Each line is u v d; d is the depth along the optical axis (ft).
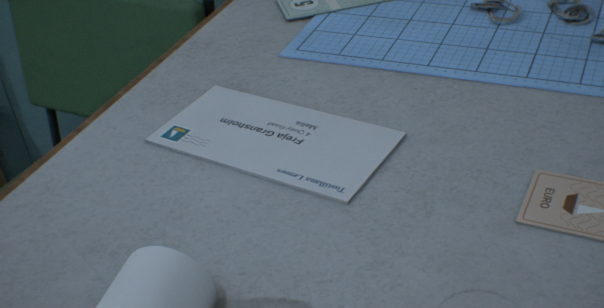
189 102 2.502
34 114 5.537
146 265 1.536
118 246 1.930
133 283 1.496
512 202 1.924
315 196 2.022
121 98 2.569
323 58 2.648
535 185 1.960
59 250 1.939
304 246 1.862
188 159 2.225
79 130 2.429
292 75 2.587
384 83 2.482
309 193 2.035
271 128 2.302
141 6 3.980
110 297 1.484
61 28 4.341
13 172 6.074
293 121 2.323
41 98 4.685
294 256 1.835
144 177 2.171
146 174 2.182
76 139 2.378
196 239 1.923
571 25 2.674
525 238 1.810
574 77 2.381
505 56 2.535
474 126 2.224
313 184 2.049
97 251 1.921
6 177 6.166
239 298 1.736
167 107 2.488
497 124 2.221
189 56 2.781
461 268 1.747
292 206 1.996
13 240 1.991
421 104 2.353
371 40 2.727
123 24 4.095
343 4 2.989
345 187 2.024
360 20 2.874
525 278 1.702
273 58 2.704
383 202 1.973
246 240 1.901
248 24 2.962
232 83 2.581
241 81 2.586
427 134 2.213
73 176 2.210
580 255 1.745
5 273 1.885
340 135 2.234
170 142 2.291
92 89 4.427
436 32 2.730
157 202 2.067
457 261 1.768
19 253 1.944
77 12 4.226
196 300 1.534
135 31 4.074
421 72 2.502
